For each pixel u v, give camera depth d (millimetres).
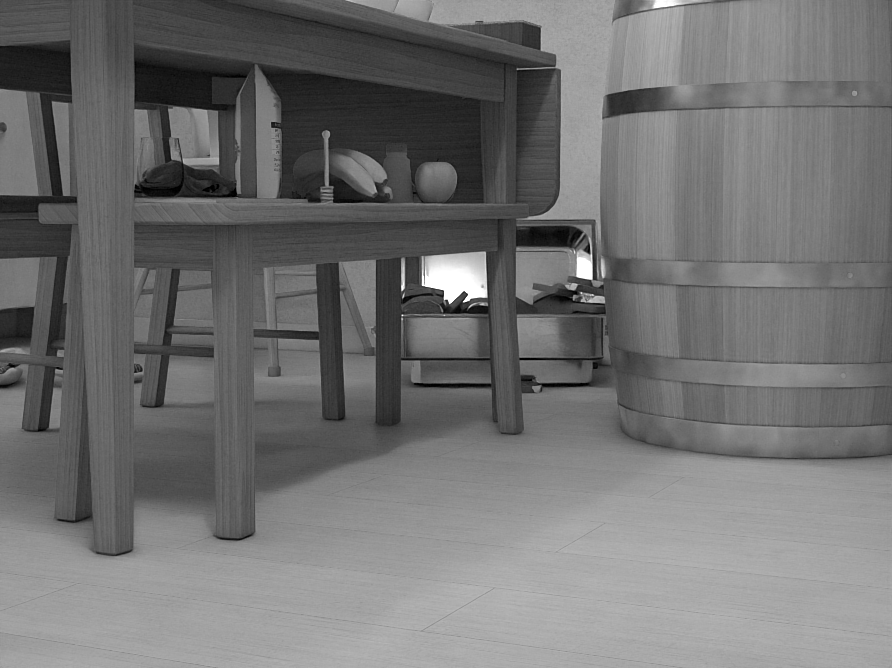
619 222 2662
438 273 3939
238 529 1903
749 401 2519
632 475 2369
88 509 2037
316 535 1937
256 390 3454
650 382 2639
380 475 2368
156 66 2915
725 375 2523
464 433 2804
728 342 2510
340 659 1409
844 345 2479
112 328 1795
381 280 2852
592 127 3962
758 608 1587
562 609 1583
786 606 1595
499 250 2739
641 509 2104
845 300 2464
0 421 2958
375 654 1424
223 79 3095
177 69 2978
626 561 1797
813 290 2459
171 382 3609
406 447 2642
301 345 4404
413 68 2507
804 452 2521
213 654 1424
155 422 2945
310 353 4317
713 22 2480
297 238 2061
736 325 2499
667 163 2539
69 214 1943
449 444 2675
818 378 2487
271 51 2101
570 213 4009
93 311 1803
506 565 1776
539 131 2962
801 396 2497
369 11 2225
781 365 2487
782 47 2434
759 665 1391
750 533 1950
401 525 1998
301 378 3694
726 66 2466
